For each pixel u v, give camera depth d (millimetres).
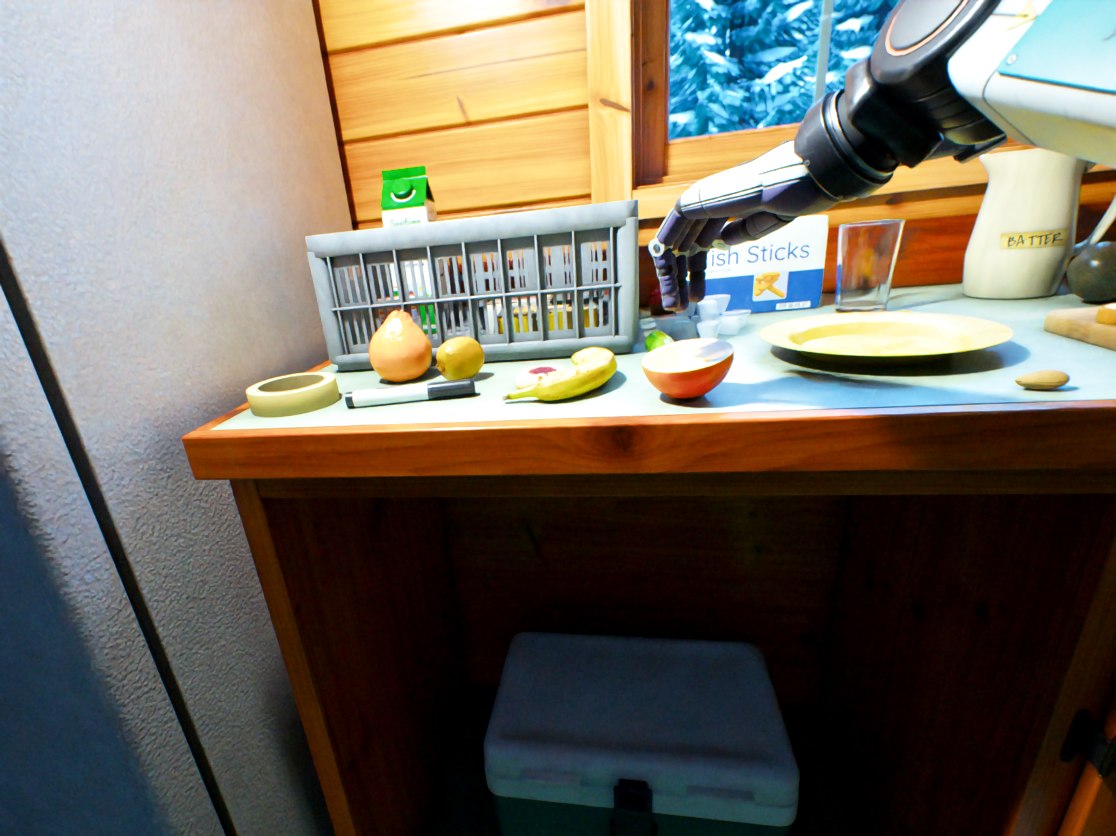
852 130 343
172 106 643
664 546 1230
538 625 1375
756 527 1173
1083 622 528
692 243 492
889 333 667
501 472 541
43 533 496
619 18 884
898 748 914
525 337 737
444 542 1308
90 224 543
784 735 885
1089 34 227
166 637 626
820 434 472
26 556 499
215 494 702
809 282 855
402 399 621
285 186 853
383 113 1017
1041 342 592
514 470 538
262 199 799
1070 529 550
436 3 939
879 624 979
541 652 1109
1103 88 216
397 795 1032
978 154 382
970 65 272
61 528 510
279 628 725
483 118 991
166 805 623
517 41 938
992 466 456
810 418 469
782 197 383
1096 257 682
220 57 720
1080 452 440
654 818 900
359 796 890
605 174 971
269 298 812
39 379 514
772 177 383
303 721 785
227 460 596
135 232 593
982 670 692
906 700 886
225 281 724
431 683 1213
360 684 898
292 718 855
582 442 514
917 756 853
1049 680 572
